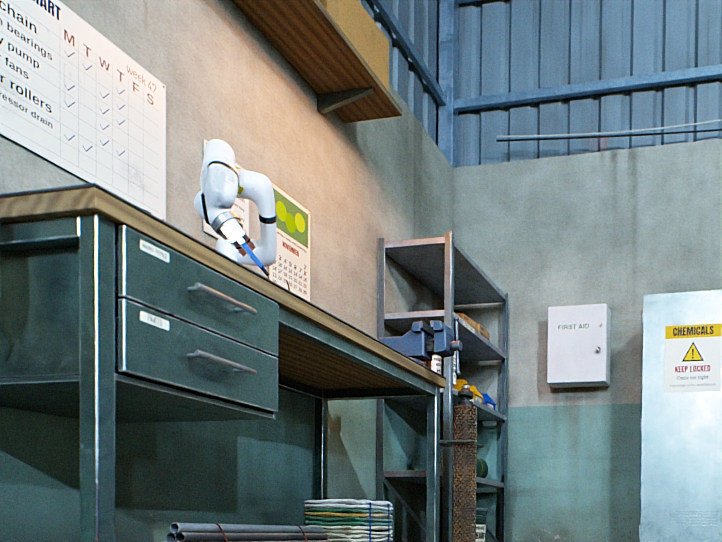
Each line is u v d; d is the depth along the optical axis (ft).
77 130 5.940
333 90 9.339
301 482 9.237
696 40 13.521
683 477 11.814
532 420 13.902
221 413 5.487
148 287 4.396
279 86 8.643
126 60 6.411
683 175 13.158
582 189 13.593
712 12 13.404
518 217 13.891
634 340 13.420
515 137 14.323
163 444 6.946
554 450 13.812
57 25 5.748
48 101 5.683
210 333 4.933
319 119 9.501
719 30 13.381
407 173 12.144
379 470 11.191
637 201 13.359
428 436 8.987
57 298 4.299
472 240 14.115
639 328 13.394
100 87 6.151
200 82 7.350
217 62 7.589
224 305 5.066
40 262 4.323
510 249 13.940
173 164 7.011
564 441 13.763
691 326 11.738
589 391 13.634
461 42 14.539
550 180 13.732
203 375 4.873
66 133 5.842
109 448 4.195
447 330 8.367
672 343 11.814
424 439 13.024
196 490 7.393
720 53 13.405
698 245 13.119
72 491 5.981
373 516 8.234
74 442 5.992
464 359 13.745
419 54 12.970
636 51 13.738
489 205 14.021
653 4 13.650
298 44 8.453
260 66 8.287
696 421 11.749
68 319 4.283
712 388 11.679
